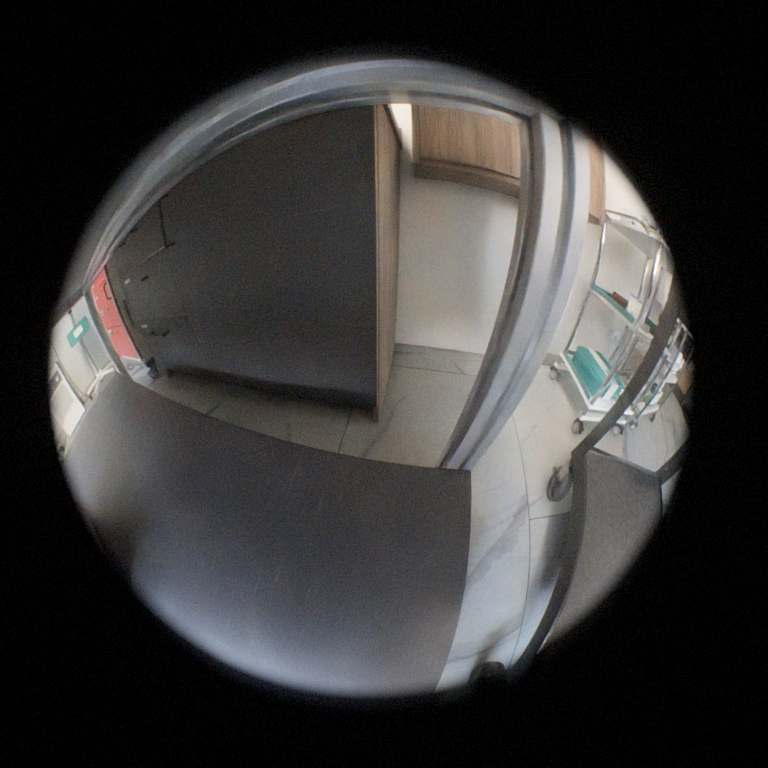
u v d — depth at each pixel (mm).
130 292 487
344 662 97
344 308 436
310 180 263
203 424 413
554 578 248
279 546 247
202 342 596
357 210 297
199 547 210
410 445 648
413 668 83
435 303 873
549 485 469
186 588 134
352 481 340
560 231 102
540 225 100
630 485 229
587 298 539
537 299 140
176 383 859
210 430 403
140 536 167
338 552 249
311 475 347
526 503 460
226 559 209
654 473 190
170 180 107
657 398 425
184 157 75
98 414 372
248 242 356
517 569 317
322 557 241
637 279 395
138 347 722
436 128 256
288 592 190
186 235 337
